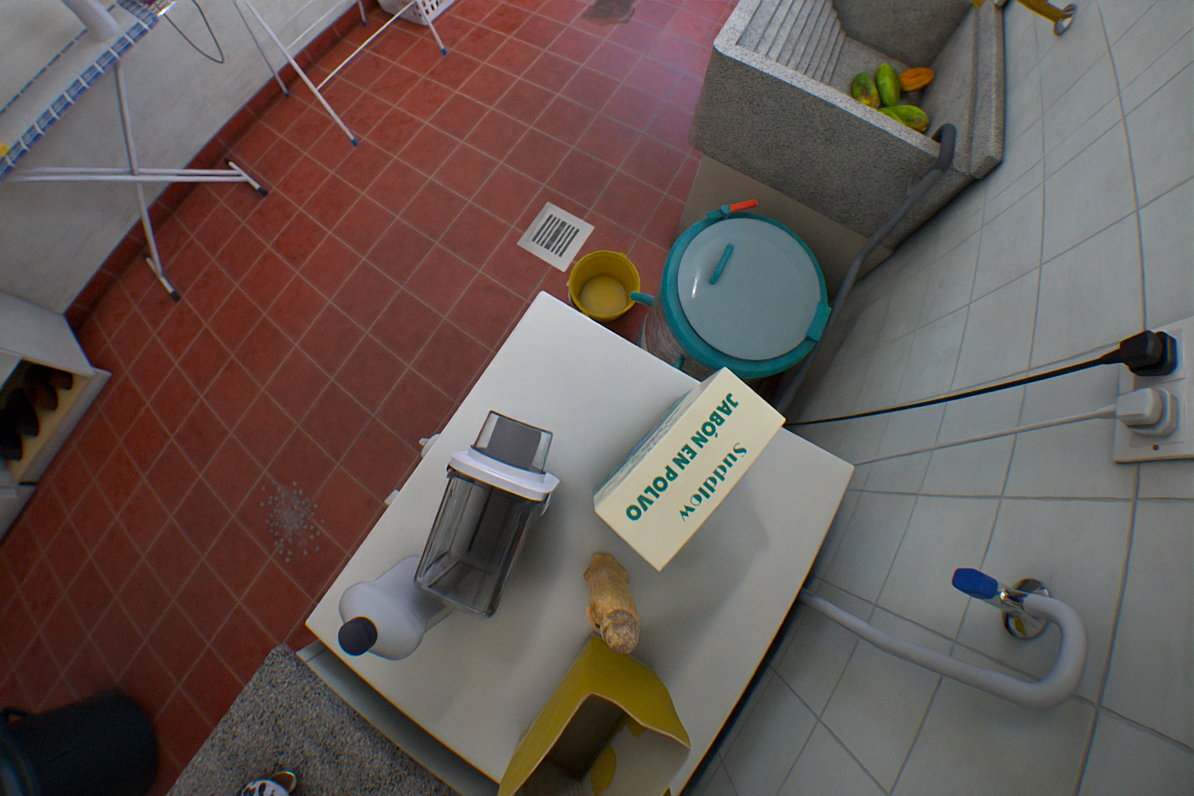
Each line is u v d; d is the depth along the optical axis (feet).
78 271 5.014
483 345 4.962
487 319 5.099
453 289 5.283
